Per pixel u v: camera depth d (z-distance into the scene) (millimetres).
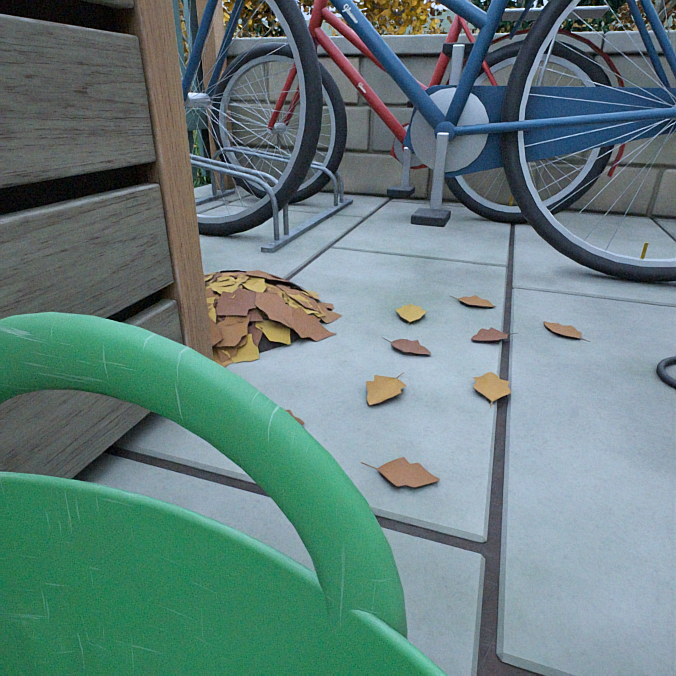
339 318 832
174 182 498
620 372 682
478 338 765
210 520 122
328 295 926
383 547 97
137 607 143
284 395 616
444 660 330
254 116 1854
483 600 375
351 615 102
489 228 1423
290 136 1842
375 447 528
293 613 114
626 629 351
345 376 660
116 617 147
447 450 525
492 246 1251
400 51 1597
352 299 910
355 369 678
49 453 406
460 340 764
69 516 136
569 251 1027
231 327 715
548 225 1022
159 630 143
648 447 536
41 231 366
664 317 859
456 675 322
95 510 133
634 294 958
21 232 351
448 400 612
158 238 494
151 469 492
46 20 370
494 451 534
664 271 987
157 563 133
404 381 651
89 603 147
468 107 1033
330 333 776
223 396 94
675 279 989
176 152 494
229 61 1803
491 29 926
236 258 1126
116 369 99
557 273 1066
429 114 1015
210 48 1697
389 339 763
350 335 773
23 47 332
